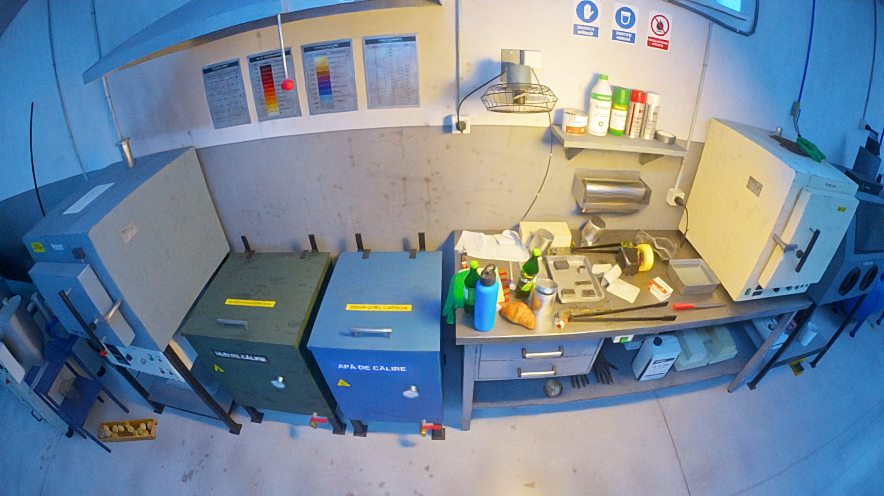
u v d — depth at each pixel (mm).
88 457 1198
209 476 1367
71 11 845
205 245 1502
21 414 1158
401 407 1465
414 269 1552
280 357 1267
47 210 1590
